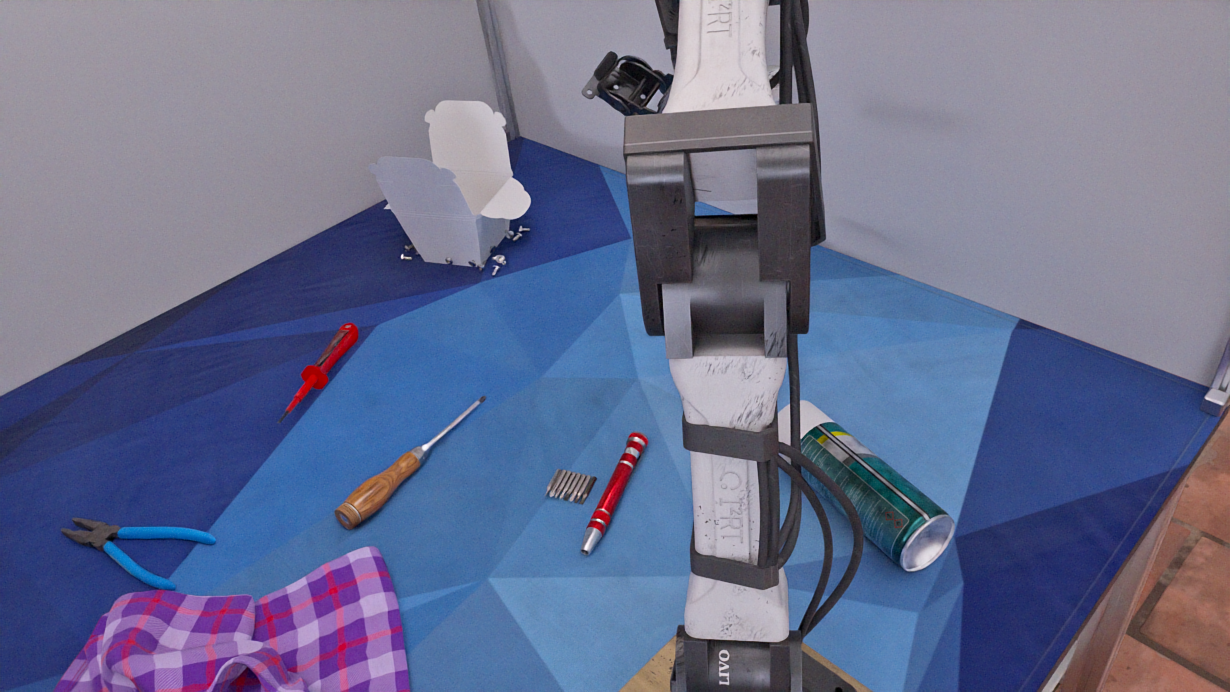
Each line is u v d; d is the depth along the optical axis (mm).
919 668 707
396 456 977
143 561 903
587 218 1328
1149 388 912
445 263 1278
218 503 955
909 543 740
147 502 970
